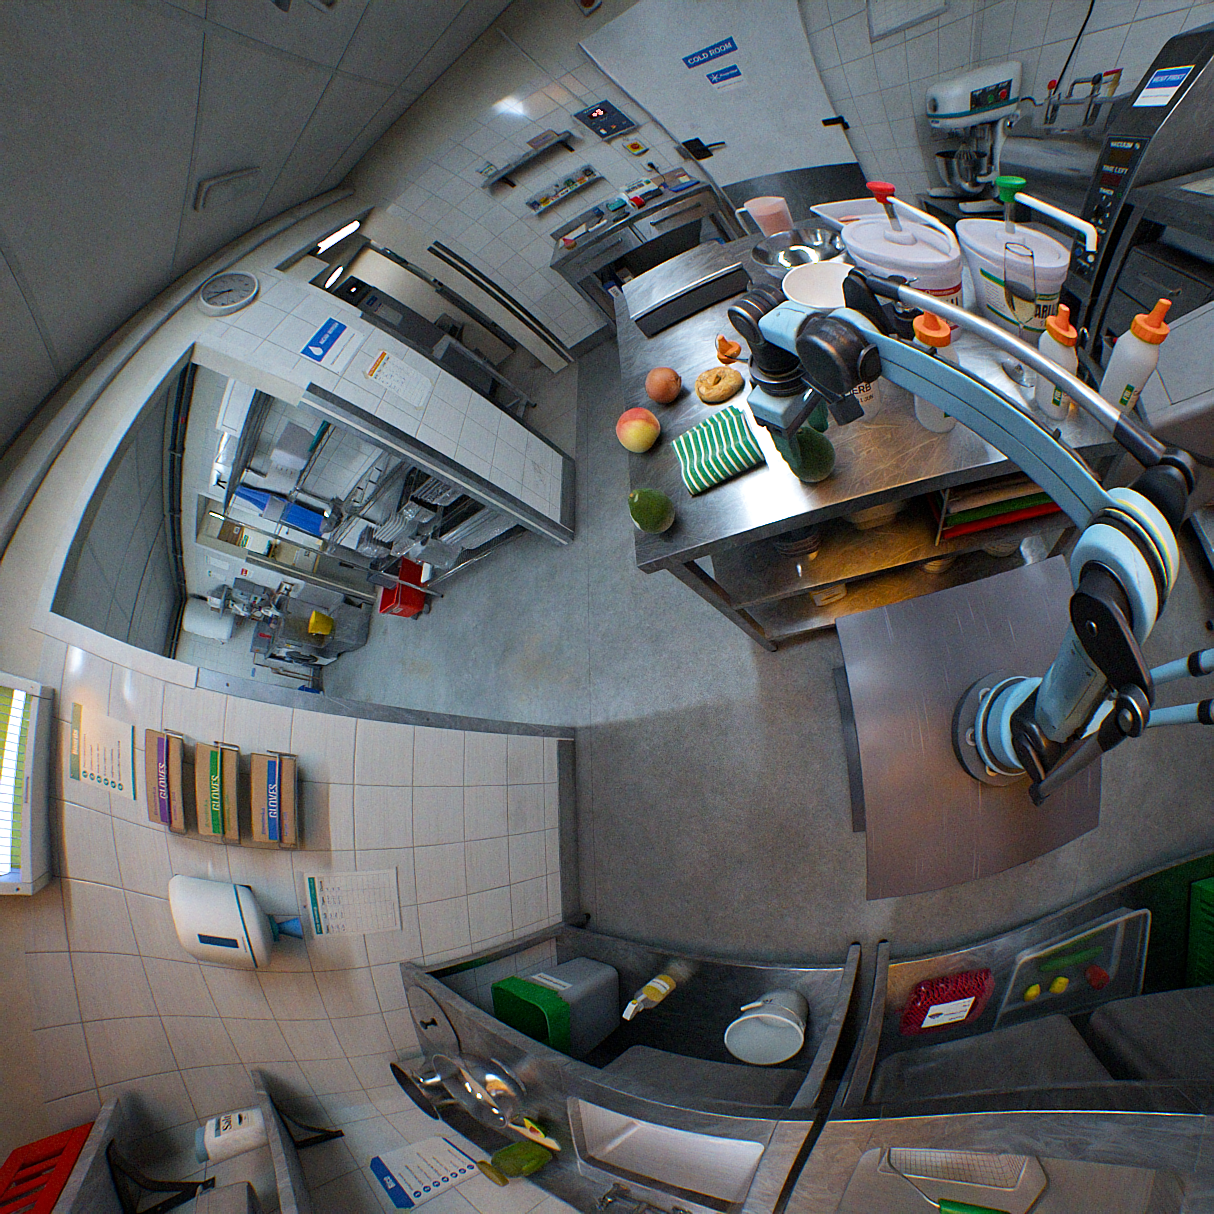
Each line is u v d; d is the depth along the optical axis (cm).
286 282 75.8
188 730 57.9
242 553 263.2
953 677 43.2
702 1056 83.9
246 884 58.0
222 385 103.6
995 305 24.9
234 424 102.7
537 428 268.9
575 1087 42.5
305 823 79.5
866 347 18.7
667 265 72.8
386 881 92.7
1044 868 52.7
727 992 91.1
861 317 18.1
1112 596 6.4
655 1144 36.9
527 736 156.0
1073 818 22.9
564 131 78.8
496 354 353.9
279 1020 40.1
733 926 115.1
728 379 59.5
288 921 57.1
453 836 117.1
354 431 119.7
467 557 277.4
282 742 80.6
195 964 28.7
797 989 79.4
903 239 24.5
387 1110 38.6
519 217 146.4
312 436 145.7
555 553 217.9
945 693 43.5
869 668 51.4
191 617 297.8
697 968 99.8
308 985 56.8
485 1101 45.0
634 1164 27.6
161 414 86.7
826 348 19.8
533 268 187.8
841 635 55.1
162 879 34.5
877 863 42.9
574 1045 83.3
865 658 52.1
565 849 156.3
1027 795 30.9
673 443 64.4
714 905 121.8
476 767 132.4
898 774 45.0
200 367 83.9
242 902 46.2
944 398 16.3
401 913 92.7
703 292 66.9
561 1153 32.4
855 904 94.1
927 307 13.1
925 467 40.0
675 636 160.8
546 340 248.8
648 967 109.0
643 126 75.8
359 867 87.9
